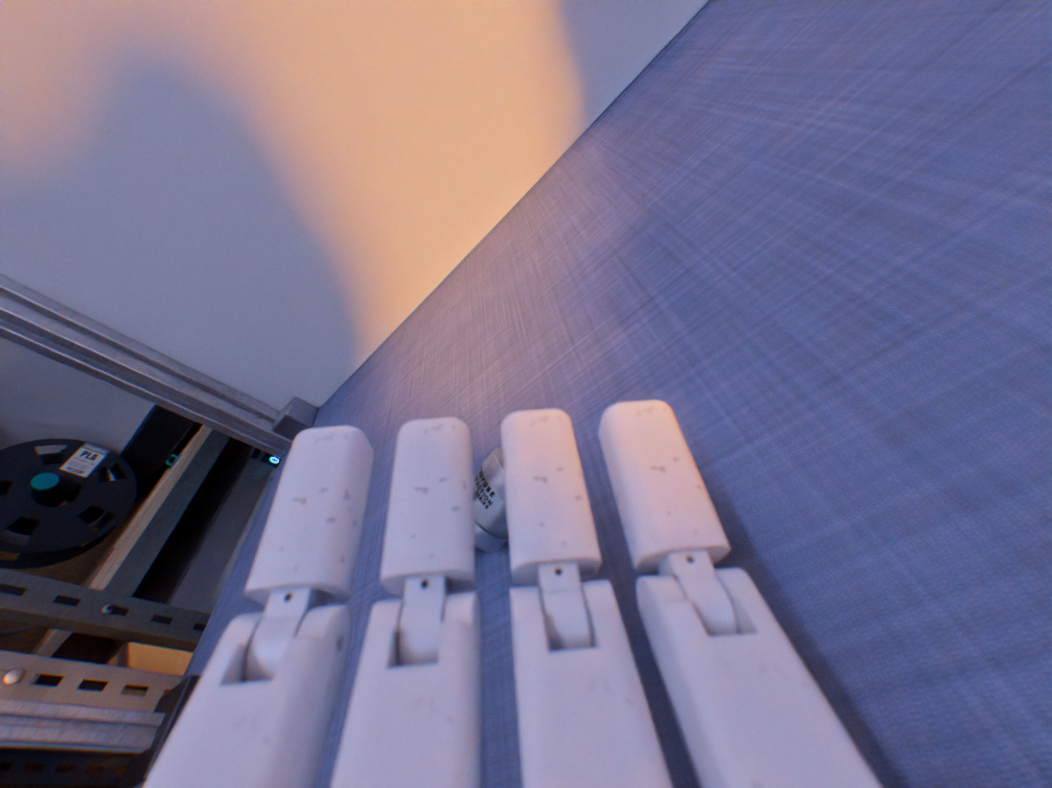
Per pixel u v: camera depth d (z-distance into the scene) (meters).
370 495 0.293
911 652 0.079
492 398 0.243
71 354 0.446
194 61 0.332
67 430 0.738
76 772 0.650
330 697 0.055
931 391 0.097
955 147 0.125
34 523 0.675
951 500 0.086
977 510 0.082
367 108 0.361
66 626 0.492
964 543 0.081
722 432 0.129
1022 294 0.095
